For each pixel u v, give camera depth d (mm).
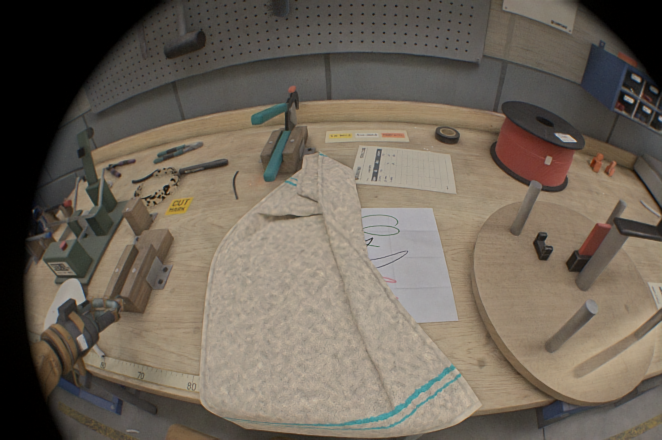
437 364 379
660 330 399
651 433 986
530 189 384
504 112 564
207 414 1132
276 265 464
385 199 562
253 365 372
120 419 1040
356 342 396
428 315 424
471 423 1151
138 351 372
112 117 628
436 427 348
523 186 611
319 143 681
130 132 695
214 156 667
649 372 353
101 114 602
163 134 714
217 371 362
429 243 500
